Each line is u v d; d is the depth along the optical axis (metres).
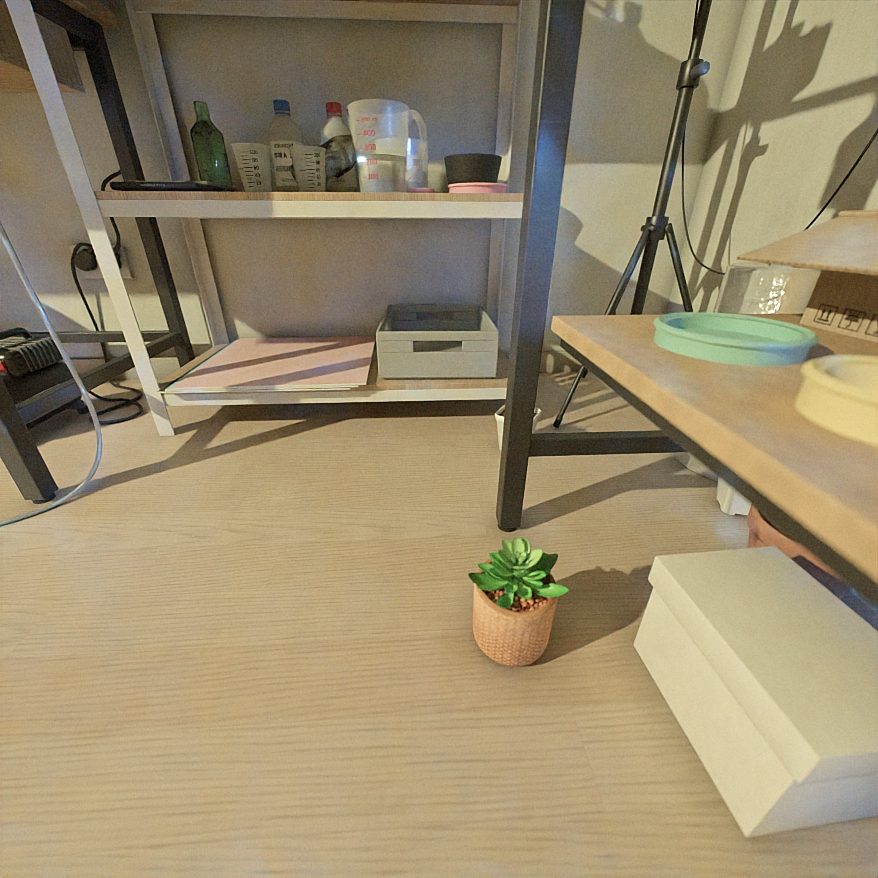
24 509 0.619
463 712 0.364
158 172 0.921
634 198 1.002
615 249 1.054
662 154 0.963
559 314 1.123
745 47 0.851
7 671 0.396
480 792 0.313
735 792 0.297
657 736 0.347
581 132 0.933
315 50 0.841
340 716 0.361
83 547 0.547
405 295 1.076
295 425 0.876
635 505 0.631
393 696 0.376
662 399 0.245
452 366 0.820
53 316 1.049
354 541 0.558
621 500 0.642
